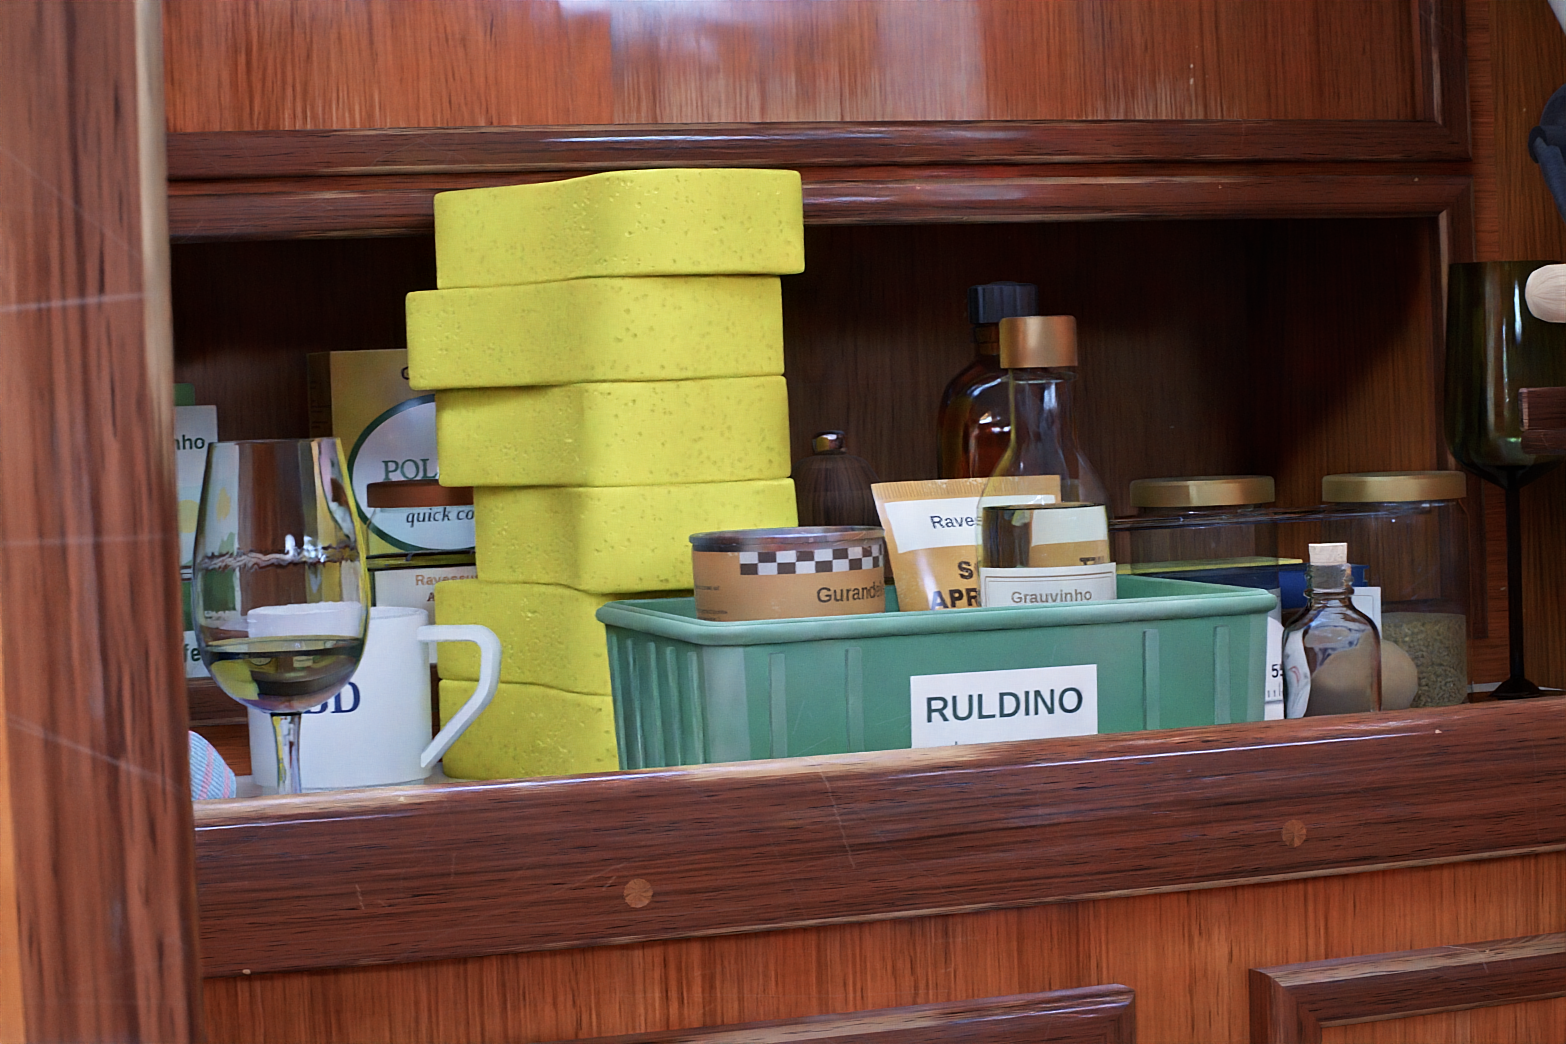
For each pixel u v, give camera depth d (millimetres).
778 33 1747
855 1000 1288
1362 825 1335
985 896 1283
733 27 1739
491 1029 1242
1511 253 1849
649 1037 1250
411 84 1673
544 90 1696
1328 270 2038
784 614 1380
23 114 374
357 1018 1225
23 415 375
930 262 2063
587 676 1506
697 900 1245
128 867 379
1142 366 2111
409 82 1673
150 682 379
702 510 1493
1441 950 1360
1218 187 1786
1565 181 1583
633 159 1681
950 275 2067
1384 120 1822
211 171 1612
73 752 377
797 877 1258
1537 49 1812
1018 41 1791
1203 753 1311
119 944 379
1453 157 1833
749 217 1502
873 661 1339
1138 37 1814
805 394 2039
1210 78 1828
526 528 1578
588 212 1503
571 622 1514
